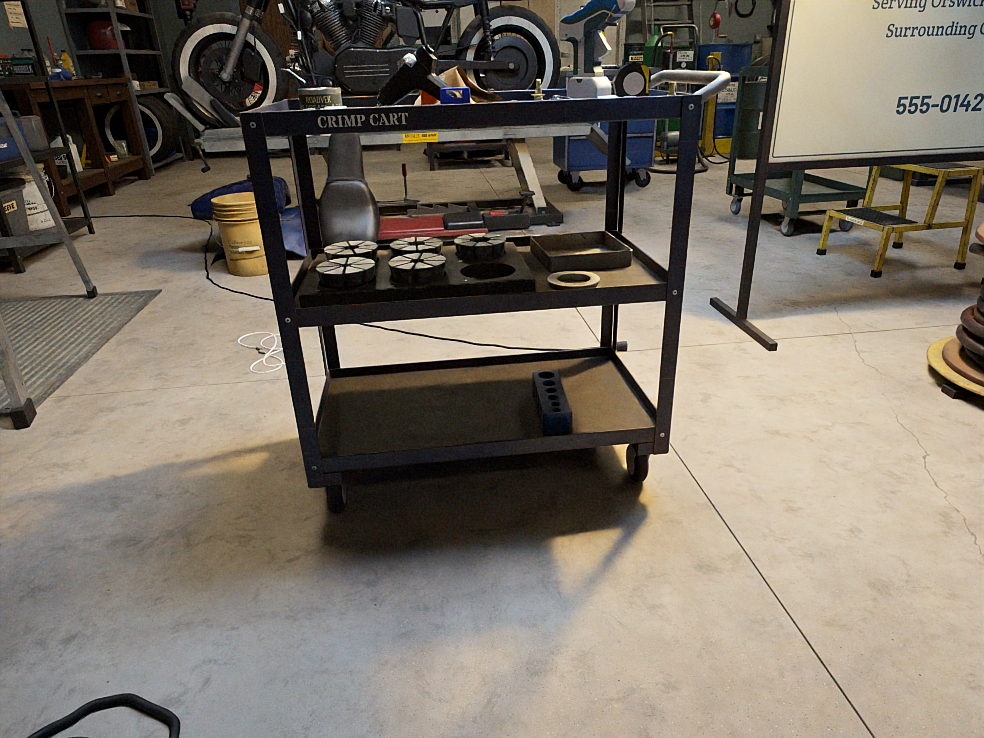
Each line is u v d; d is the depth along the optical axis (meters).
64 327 2.705
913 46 2.157
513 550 1.402
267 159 1.132
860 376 2.096
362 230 3.490
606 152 4.336
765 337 2.328
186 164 7.314
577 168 5.032
